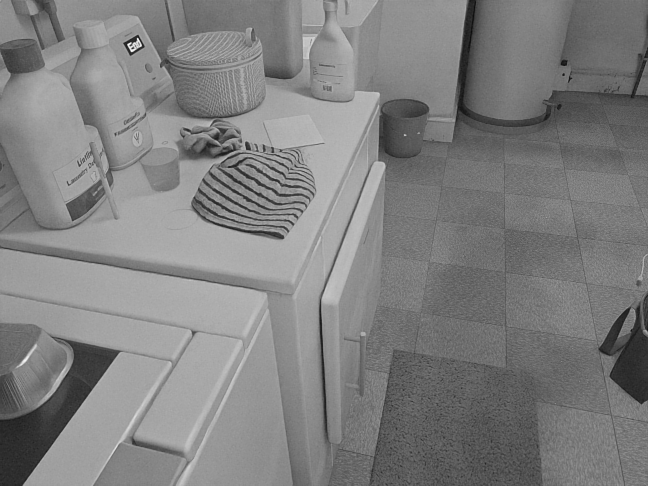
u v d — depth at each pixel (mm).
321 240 909
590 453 1501
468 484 1436
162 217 913
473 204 2525
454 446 1526
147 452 557
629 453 1497
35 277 797
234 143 1078
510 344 1829
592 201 2510
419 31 2736
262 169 899
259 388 776
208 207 899
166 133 1179
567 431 1558
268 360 802
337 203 998
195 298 748
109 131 995
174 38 1899
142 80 1346
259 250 830
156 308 734
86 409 602
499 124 3101
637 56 3362
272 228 856
